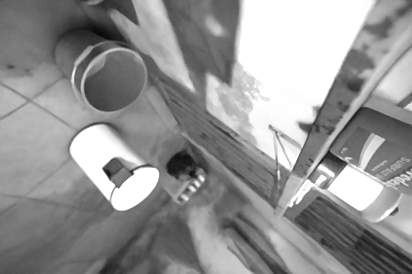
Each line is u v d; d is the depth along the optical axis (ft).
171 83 3.939
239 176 5.922
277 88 1.950
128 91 3.728
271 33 1.557
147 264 8.022
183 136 7.171
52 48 3.306
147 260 8.073
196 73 2.889
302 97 1.817
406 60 0.755
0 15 2.882
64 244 5.887
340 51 1.316
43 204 4.712
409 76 0.771
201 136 5.740
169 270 7.838
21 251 5.071
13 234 4.678
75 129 4.252
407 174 1.037
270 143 2.895
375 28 0.436
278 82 1.882
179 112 5.528
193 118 5.016
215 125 4.233
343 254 4.918
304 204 3.898
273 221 7.108
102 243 7.177
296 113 2.030
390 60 0.543
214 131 4.574
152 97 5.207
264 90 2.106
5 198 4.122
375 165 1.113
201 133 5.551
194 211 8.493
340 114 0.646
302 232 5.412
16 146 3.720
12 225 4.539
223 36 1.945
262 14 1.496
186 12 2.073
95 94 3.596
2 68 3.105
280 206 1.937
